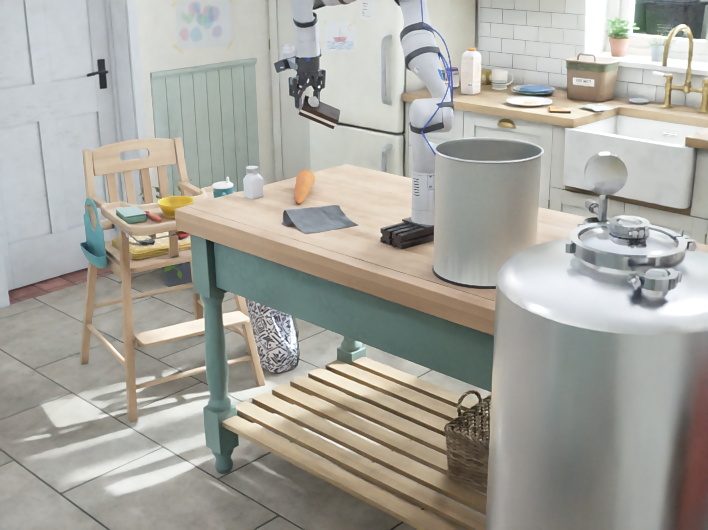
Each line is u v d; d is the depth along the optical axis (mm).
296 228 2725
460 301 2214
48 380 3863
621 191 4066
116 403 3677
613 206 4169
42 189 4810
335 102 5104
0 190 4631
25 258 4813
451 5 4933
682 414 1412
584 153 4141
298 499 3059
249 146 5505
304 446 2986
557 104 4481
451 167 2216
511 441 1553
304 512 2992
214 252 2924
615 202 4157
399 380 3382
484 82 5013
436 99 2518
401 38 2603
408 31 2581
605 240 1503
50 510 3006
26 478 3182
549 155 4329
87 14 4766
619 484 1450
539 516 1534
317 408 3193
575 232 1560
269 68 5488
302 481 3158
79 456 3312
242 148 5470
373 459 2908
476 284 2273
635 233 1483
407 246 2552
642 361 1378
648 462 1434
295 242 2608
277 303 2774
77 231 4998
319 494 3085
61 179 4860
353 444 2972
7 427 3504
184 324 3595
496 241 2232
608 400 1409
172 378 3604
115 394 3747
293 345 3883
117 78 4919
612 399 1407
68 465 3257
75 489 3119
